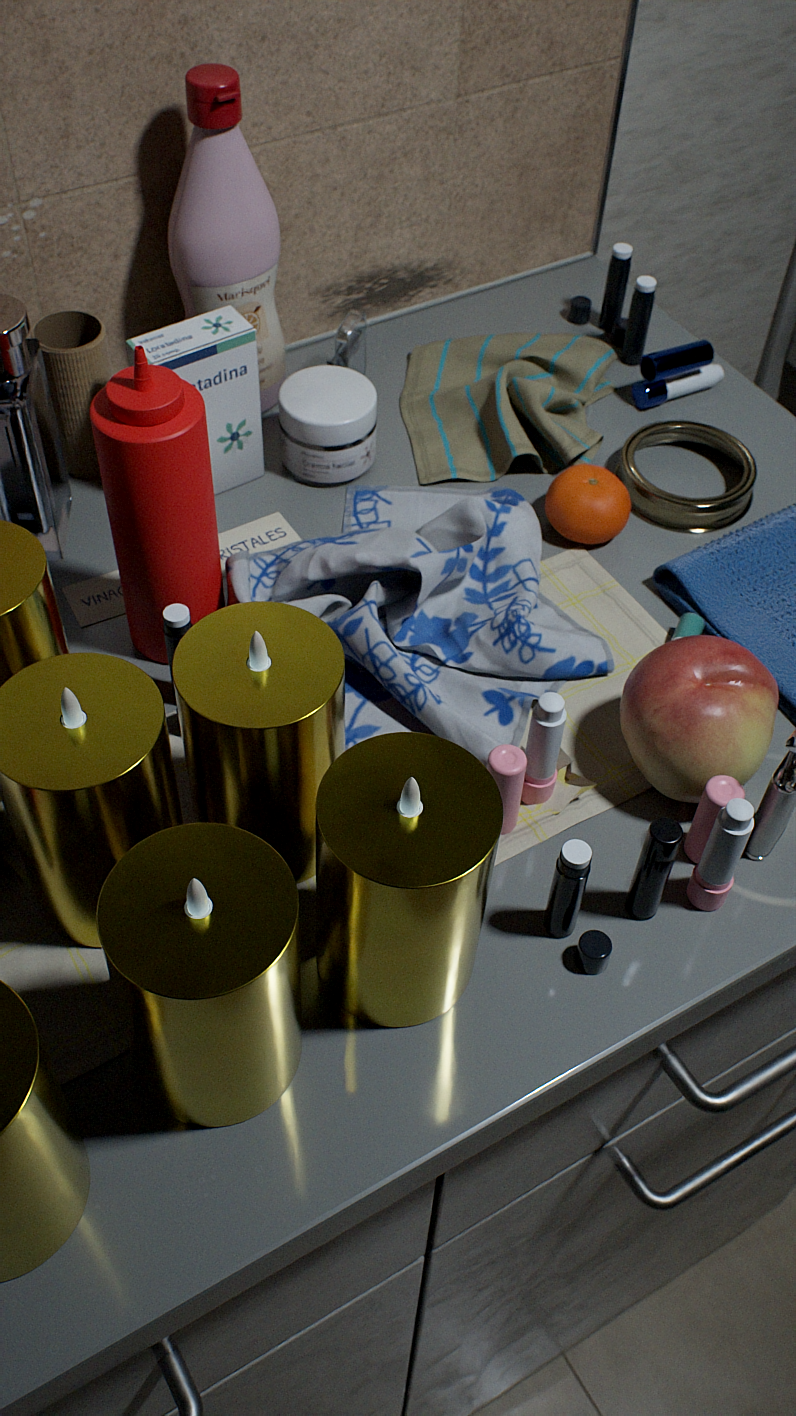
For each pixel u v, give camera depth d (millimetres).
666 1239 1112
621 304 933
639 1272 1159
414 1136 552
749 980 617
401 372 909
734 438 838
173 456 613
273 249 792
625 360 921
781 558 776
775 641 735
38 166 738
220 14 733
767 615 749
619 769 684
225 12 734
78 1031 578
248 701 542
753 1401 1304
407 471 839
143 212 792
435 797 513
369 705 706
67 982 593
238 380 766
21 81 701
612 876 641
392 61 810
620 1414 1292
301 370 820
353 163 847
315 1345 723
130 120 748
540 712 616
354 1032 583
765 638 736
